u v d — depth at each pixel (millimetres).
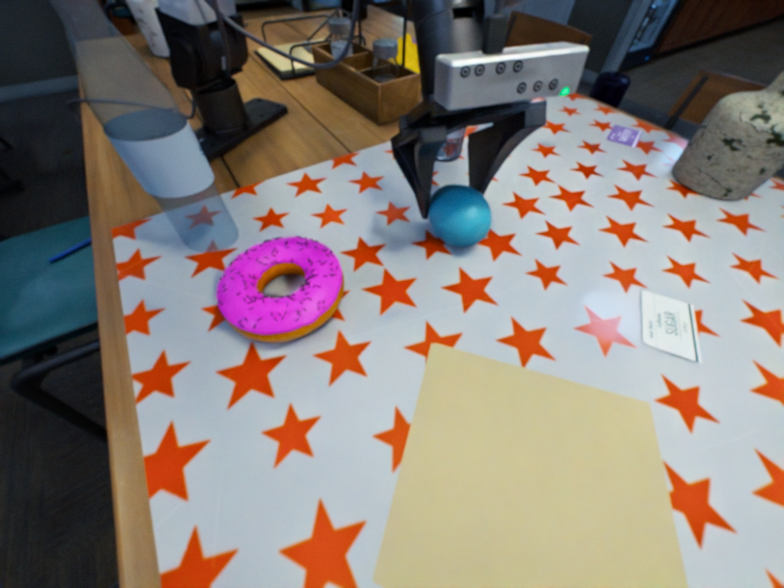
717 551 186
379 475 206
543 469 209
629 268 324
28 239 709
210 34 366
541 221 367
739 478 209
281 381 243
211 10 349
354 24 318
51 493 943
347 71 511
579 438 221
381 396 238
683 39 3459
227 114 440
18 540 875
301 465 209
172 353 256
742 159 357
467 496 199
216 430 221
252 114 504
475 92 189
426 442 218
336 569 177
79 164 2018
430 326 276
